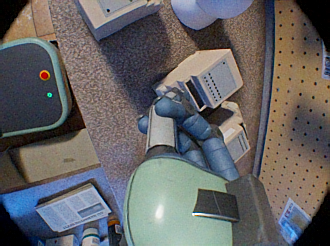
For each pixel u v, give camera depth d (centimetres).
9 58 61.7
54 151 101.6
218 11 16.7
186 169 7.5
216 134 12.9
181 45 24.5
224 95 20.1
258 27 28.1
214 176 8.1
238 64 29.4
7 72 63.3
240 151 25.2
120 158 27.9
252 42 28.8
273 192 38.4
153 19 21.8
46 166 103.0
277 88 30.7
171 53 24.5
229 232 6.0
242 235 5.6
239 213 6.3
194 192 6.8
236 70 19.4
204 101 21.1
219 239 5.6
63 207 57.4
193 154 13.8
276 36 27.5
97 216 64.4
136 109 25.7
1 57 59.8
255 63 30.8
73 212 59.7
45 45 66.2
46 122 77.7
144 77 24.4
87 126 24.0
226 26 25.9
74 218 60.9
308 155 27.5
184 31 23.9
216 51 20.2
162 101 11.0
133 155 28.6
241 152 25.4
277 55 28.7
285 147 32.4
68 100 80.6
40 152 98.5
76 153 107.4
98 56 21.2
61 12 17.7
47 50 67.1
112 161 27.6
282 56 27.7
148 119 12.2
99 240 66.3
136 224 6.0
